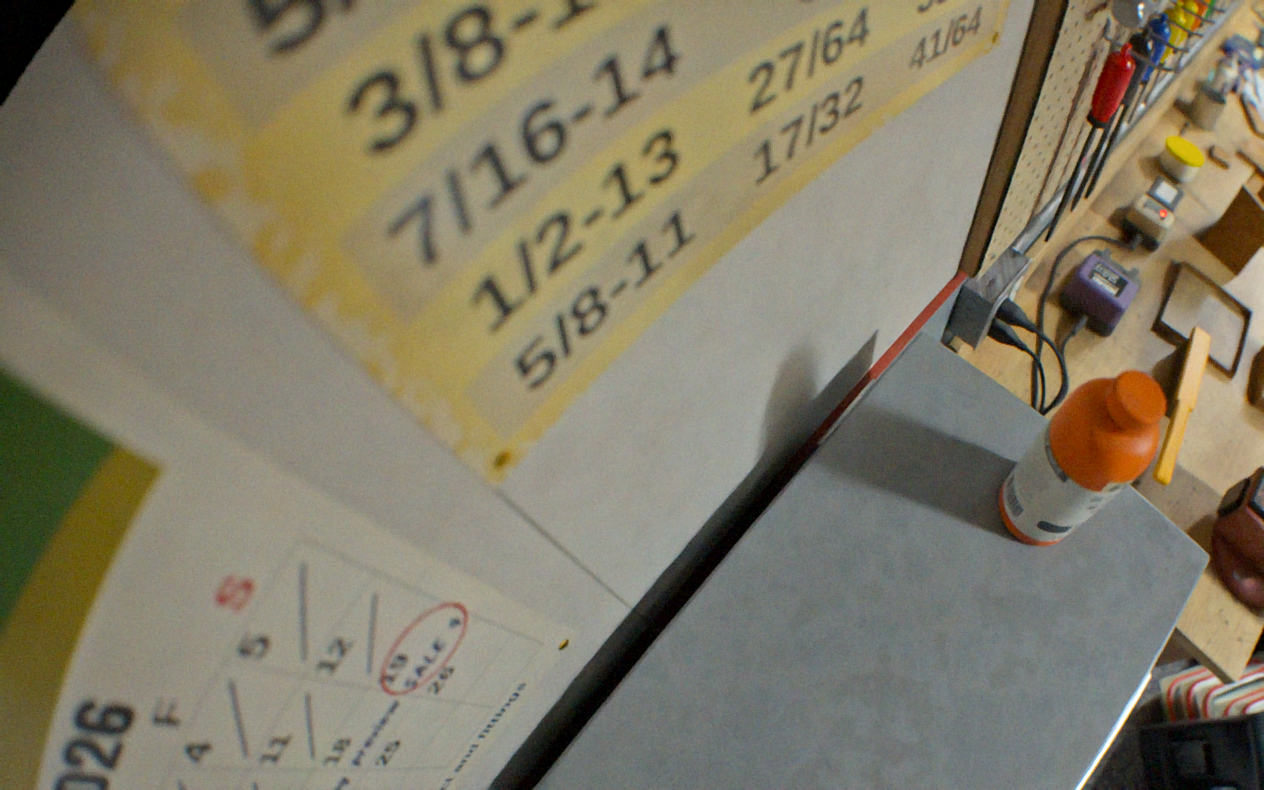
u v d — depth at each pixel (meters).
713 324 0.348
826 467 0.542
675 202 0.244
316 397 0.163
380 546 0.231
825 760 0.489
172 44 0.052
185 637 0.157
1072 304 0.991
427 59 0.114
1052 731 0.488
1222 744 1.263
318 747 0.263
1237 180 1.121
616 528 0.419
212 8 0.054
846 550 0.526
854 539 0.527
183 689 0.165
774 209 0.309
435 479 0.240
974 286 0.754
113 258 0.076
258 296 0.123
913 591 0.517
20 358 0.062
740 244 0.311
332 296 0.144
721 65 0.200
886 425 0.549
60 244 0.059
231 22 0.062
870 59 0.265
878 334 0.613
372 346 0.170
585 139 0.181
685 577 0.614
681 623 0.516
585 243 0.220
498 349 0.222
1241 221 0.937
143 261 0.085
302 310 0.139
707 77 0.200
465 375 0.216
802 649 0.509
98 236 0.069
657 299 0.285
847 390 0.654
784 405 0.531
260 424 0.149
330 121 0.106
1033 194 0.632
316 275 0.135
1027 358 0.997
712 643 0.511
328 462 0.184
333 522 0.200
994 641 0.506
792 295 0.403
